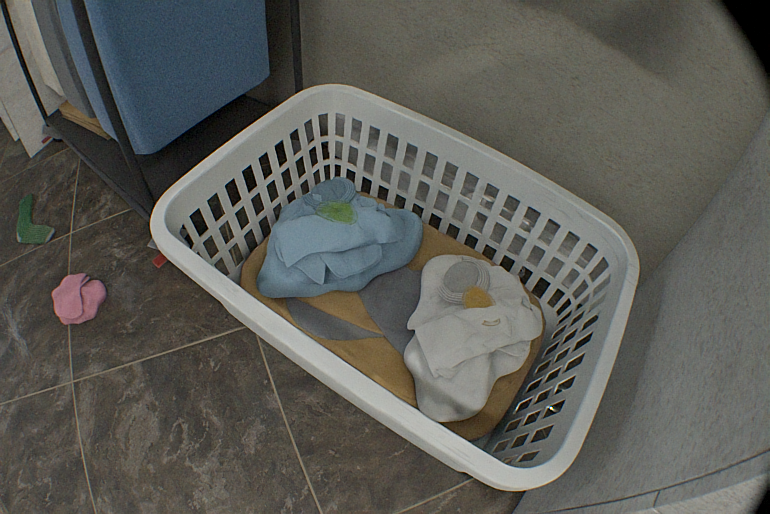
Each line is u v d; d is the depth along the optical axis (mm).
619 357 607
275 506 611
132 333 764
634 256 549
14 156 1089
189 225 635
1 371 688
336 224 675
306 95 719
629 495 309
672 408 333
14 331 744
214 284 505
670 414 330
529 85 593
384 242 681
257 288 675
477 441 673
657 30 370
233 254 870
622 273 547
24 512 530
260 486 628
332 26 751
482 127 720
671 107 436
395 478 644
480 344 577
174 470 630
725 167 418
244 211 933
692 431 268
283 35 848
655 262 636
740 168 378
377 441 678
